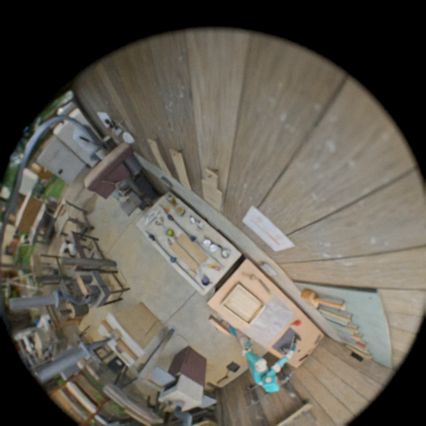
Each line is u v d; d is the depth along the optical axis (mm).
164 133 482
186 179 712
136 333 1271
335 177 175
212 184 553
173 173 919
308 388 657
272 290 1219
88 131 901
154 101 281
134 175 1590
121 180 995
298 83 68
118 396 927
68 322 1426
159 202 1407
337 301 456
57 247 2171
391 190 70
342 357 644
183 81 163
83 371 1484
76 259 1149
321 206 268
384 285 165
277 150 243
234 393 1341
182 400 798
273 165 295
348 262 291
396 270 112
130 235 2207
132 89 226
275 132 201
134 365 1726
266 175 348
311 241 407
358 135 69
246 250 1126
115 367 1449
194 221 1333
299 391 704
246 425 604
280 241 599
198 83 160
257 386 1225
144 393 1551
